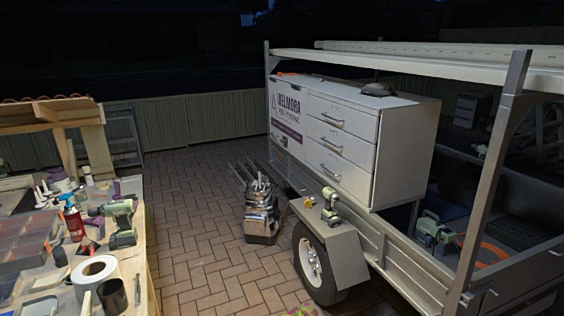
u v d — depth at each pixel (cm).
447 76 124.0
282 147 276.3
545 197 201.9
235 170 404.5
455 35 632.1
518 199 217.7
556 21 563.8
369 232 179.7
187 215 330.8
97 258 120.7
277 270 251.0
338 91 194.7
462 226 210.4
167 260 265.1
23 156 442.4
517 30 525.8
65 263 132.0
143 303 113.2
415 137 166.3
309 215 201.7
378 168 163.4
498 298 141.3
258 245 281.2
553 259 151.1
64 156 284.2
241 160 471.7
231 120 547.3
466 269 119.6
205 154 498.5
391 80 657.2
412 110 158.6
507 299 145.8
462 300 125.2
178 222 319.5
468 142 524.5
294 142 249.6
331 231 185.0
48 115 253.7
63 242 148.0
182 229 307.2
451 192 241.0
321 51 233.6
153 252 275.3
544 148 415.8
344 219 196.5
